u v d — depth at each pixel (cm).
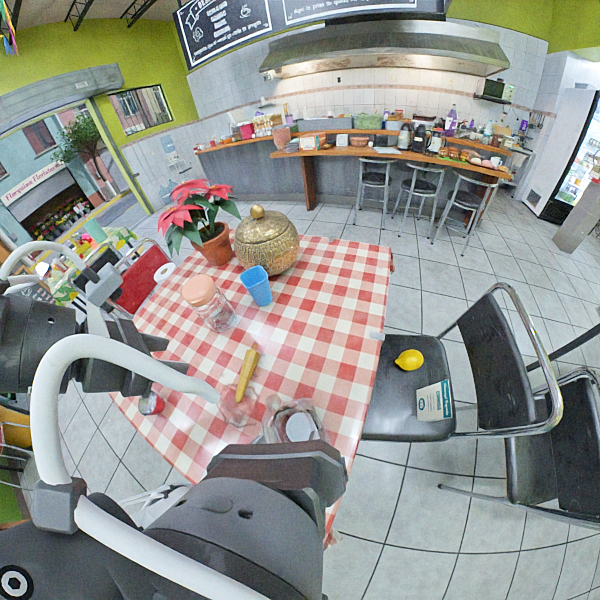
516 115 164.3
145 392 15.1
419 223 195.1
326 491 10.5
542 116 127.6
